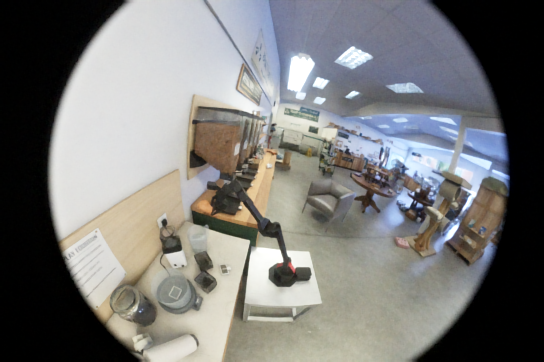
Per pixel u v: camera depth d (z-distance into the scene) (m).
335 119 9.613
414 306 0.757
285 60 3.774
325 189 2.718
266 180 1.824
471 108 0.980
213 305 0.413
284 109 9.543
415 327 0.508
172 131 0.621
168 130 0.584
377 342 0.515
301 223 2.482
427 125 3.962
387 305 0.895
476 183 3.071
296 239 2.058
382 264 1.583
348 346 0.550
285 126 9.958
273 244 1.875
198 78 0.676
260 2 0.845
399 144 9.852
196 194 1.074
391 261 1.623
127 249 0.323
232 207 1.119
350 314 0.886
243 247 0.830
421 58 1.011
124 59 0.186
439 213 1.517
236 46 0.916
